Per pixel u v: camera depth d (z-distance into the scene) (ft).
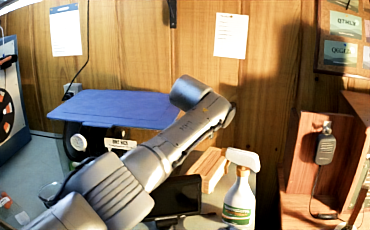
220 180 3.138
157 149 1.510
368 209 2.444
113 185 1.121
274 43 3.029
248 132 3.512
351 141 2.550
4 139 2.935
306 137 2.639
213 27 3.096
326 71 2.965
